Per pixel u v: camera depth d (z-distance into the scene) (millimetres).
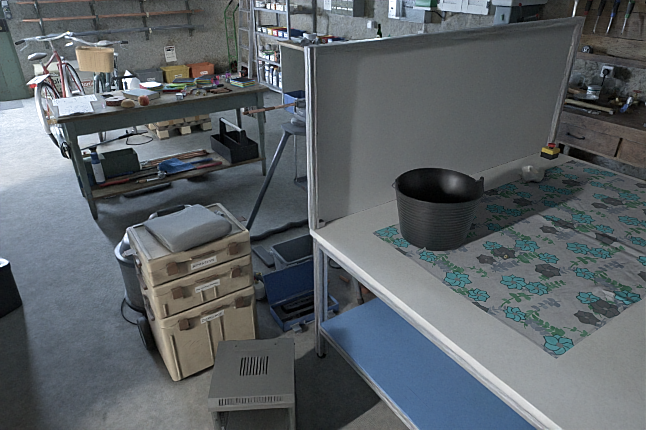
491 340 1358
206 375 2175
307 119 1708
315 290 2082
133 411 2003
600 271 1654
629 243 1816
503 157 2512
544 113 2557
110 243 3205
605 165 3395
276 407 1619
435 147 2172
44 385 2130
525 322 1424
